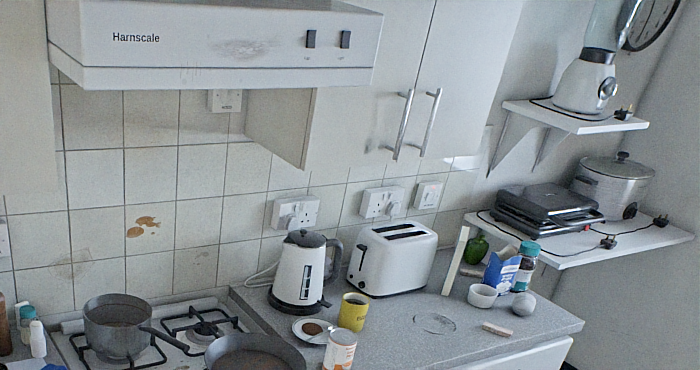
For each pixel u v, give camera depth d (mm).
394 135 1692
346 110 1574
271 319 1939
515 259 2146
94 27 1028
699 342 2621
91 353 1784
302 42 1217
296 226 2002
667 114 2549
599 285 2923
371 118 1625
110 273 1839
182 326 1949
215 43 1136
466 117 1785
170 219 1839
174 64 1121
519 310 2100
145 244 1843
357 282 2129
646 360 2816
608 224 2532
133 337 1688
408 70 1601
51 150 1280
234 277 2072
